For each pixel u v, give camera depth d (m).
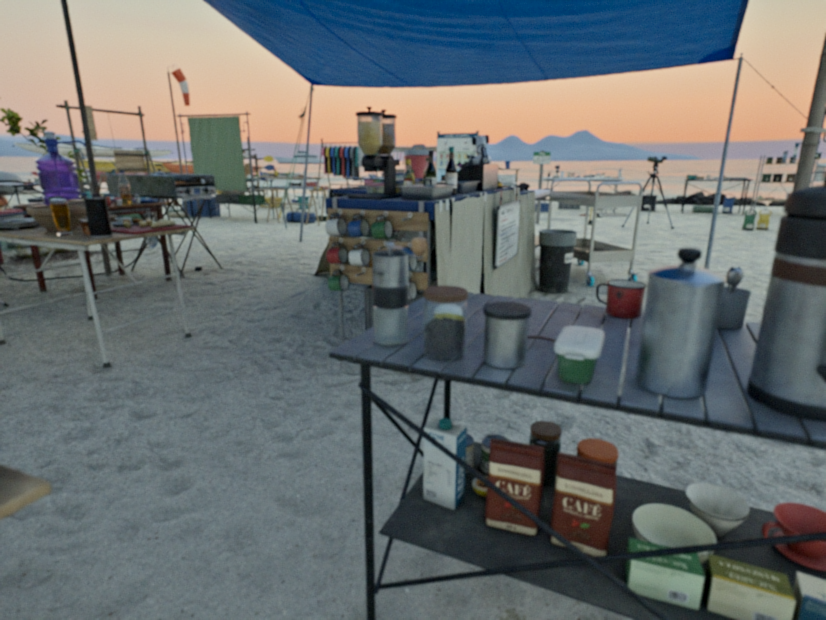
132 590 1.417
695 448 2.108
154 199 4.812
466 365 0.977
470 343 1.114
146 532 1.631
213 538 1.602
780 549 1.138
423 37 4.544
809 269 0.744
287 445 2.113
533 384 0.895
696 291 0.784
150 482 1.879
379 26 4.431
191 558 1.524
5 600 1.397
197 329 3.558
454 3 3.926
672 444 2.135
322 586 1.422
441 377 0.991
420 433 1.035
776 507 1.169
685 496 1.326
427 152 4.730
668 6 3.919
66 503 1.772
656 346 0.841
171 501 1.774
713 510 1.234
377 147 2.652
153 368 2.895
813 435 0.738
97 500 1.785
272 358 3.038
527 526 1.172
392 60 5.254
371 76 6.039
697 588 0.987
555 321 1.247
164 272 5.350
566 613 1.343
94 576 1.466
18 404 2.481
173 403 2.480
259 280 5.012
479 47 4.629
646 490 1.347
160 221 3.077
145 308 4.057
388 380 2.736
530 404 2.472
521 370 0.954
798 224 0.750
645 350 0.864
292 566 1.491
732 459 2.035
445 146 10.575
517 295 4.215
